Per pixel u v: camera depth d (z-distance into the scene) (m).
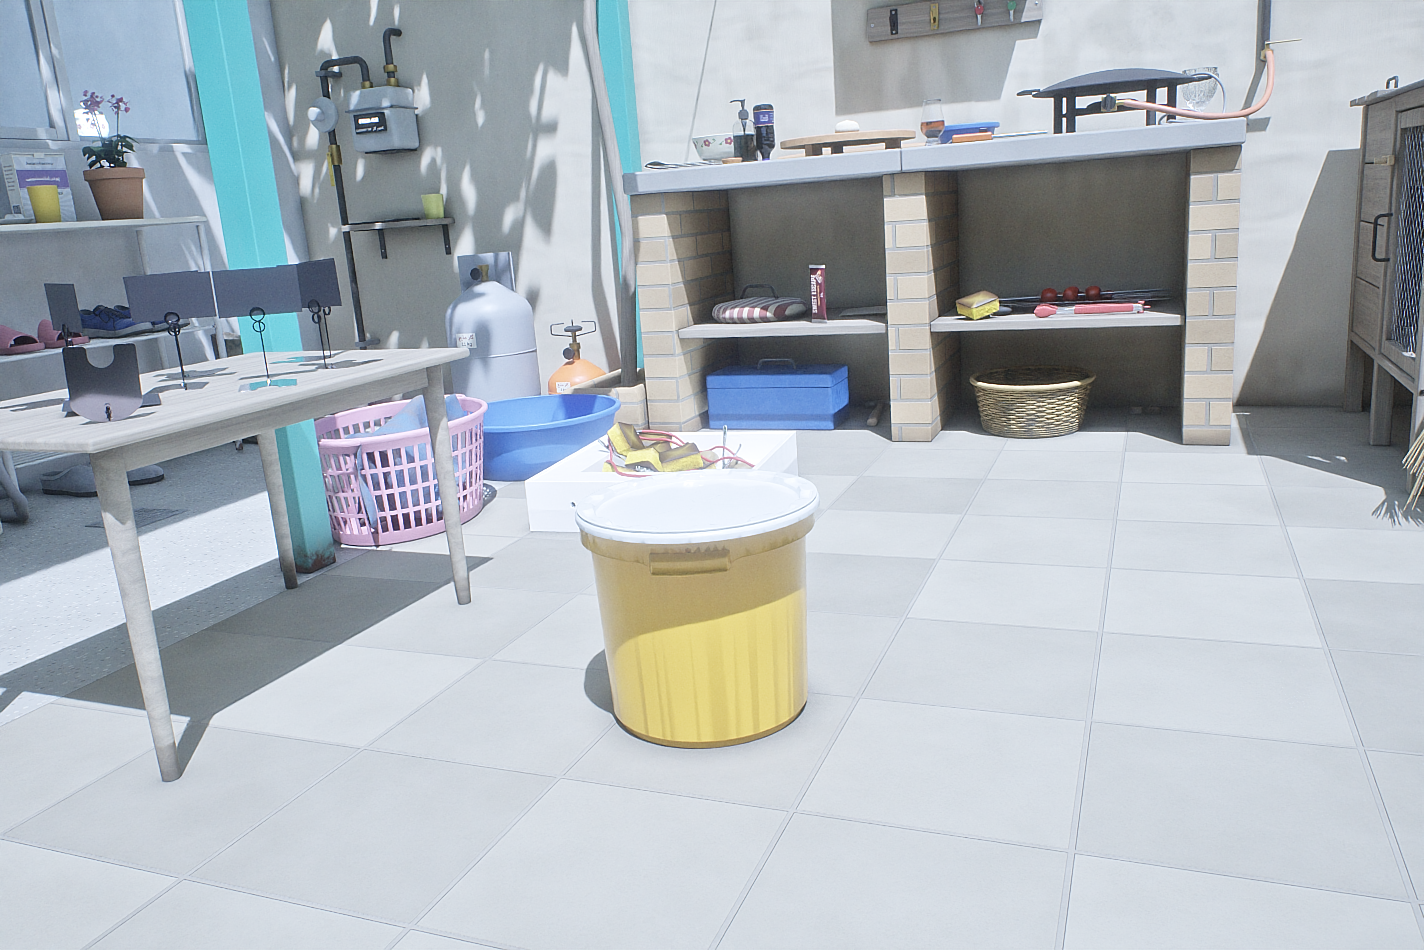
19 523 2.846
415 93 3.915
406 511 2.385
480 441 2.571
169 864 1.219
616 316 3.833
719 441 2.757
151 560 2.417
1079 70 3.101
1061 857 1.111
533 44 3.701
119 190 3.228
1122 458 2.670
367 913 1.105
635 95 3.564
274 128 4.087
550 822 1.246
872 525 2.278
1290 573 1.837
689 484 1.503
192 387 1.644
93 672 1.795
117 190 3.226
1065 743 1.336
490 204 3.912
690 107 3.550
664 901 1.088
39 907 1.157
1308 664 1.498
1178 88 3.020
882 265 3.443
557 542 2.325
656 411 3.283
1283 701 1.400
